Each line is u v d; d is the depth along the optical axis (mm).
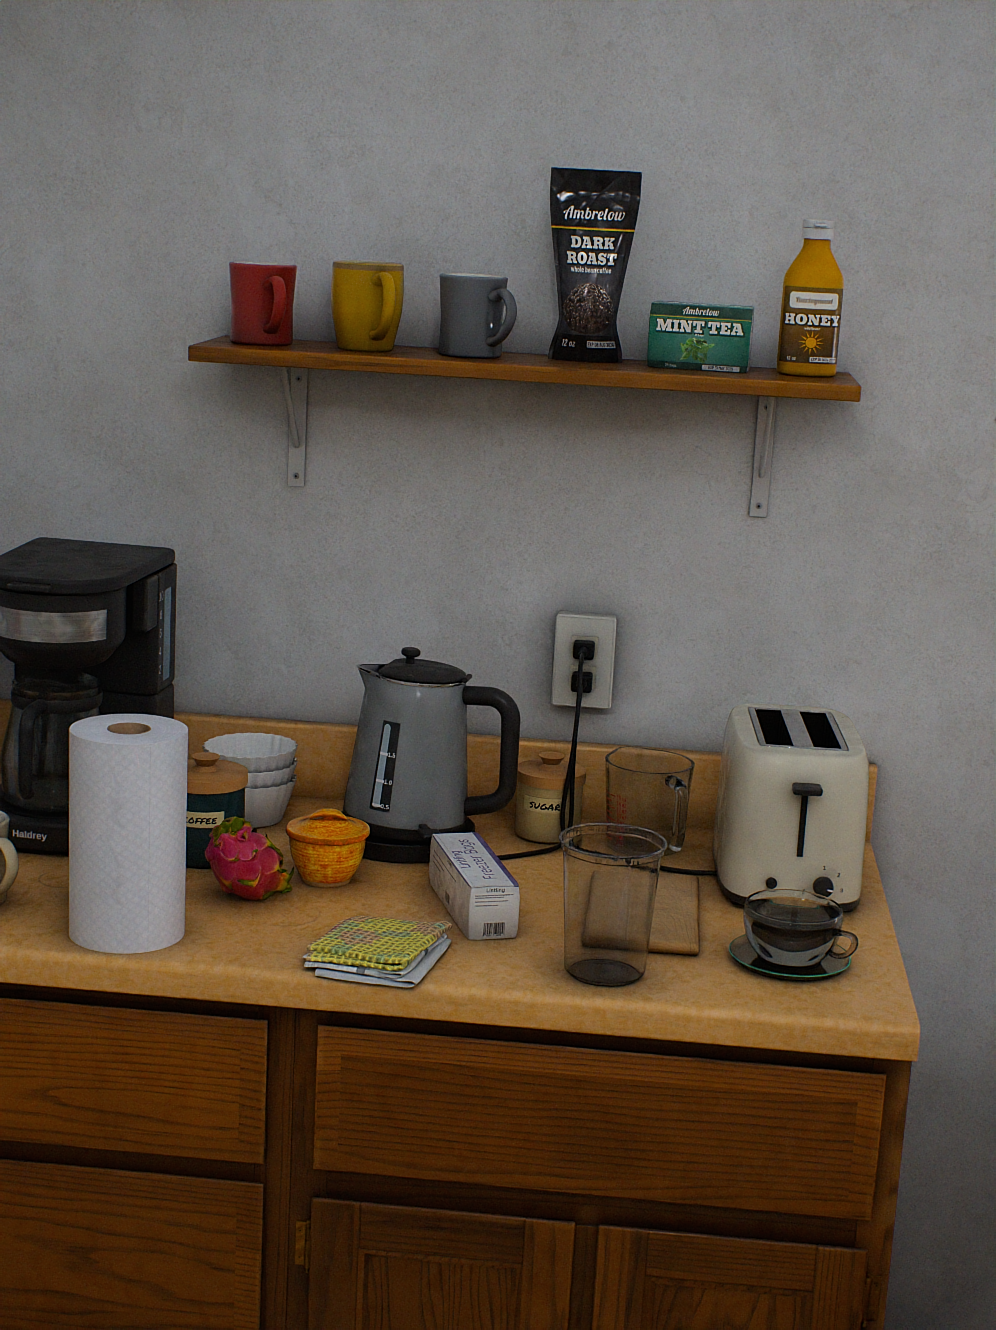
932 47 2445
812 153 2486
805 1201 2128
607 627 2611
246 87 2533
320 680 2697
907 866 2678
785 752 2341
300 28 2510
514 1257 2172
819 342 2424
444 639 2668
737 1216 2160
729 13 2459
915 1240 2797
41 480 2672
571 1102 2126
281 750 2628
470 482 2618
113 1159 2215
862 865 2381
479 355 2444
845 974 2189
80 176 2577
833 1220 2150
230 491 2651
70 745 2126
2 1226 2223
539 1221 2160
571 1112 2128
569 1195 2173
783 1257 2143
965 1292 2807
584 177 2447
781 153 2489
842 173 2488
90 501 2672
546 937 2251
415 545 2644
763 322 2537
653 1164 2133
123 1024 2157
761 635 2627
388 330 2433
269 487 2645
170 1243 2208
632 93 2490
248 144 2548
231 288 2470
